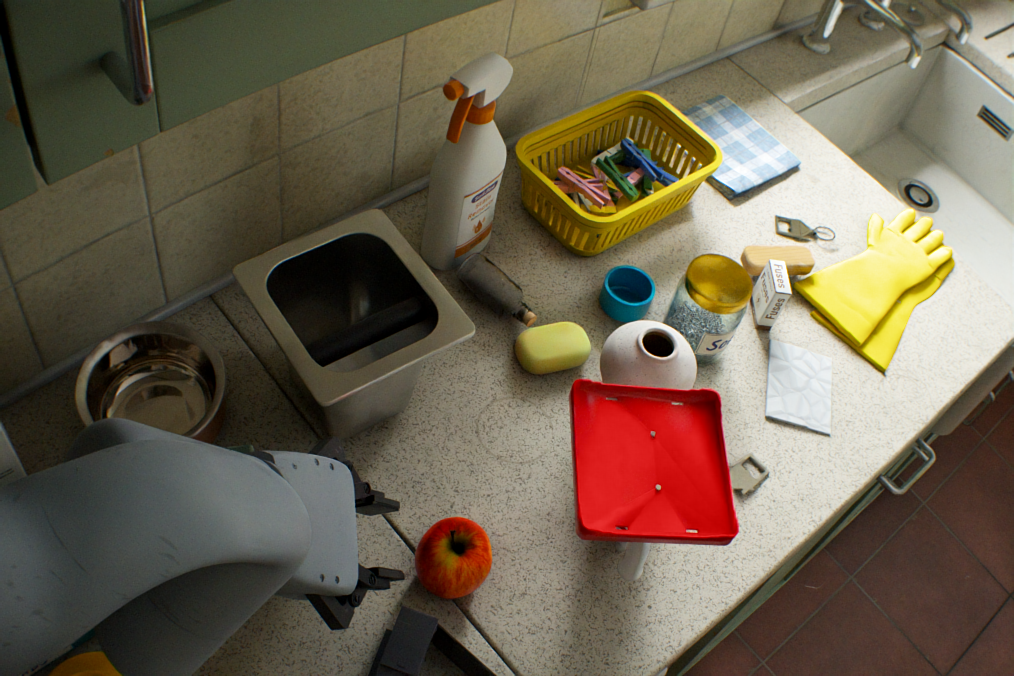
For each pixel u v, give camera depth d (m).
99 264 0.899
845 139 1.678
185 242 0.966
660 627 0.924
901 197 1.714
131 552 0.400
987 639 1.990
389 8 0.473
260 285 0.875
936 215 1.707
